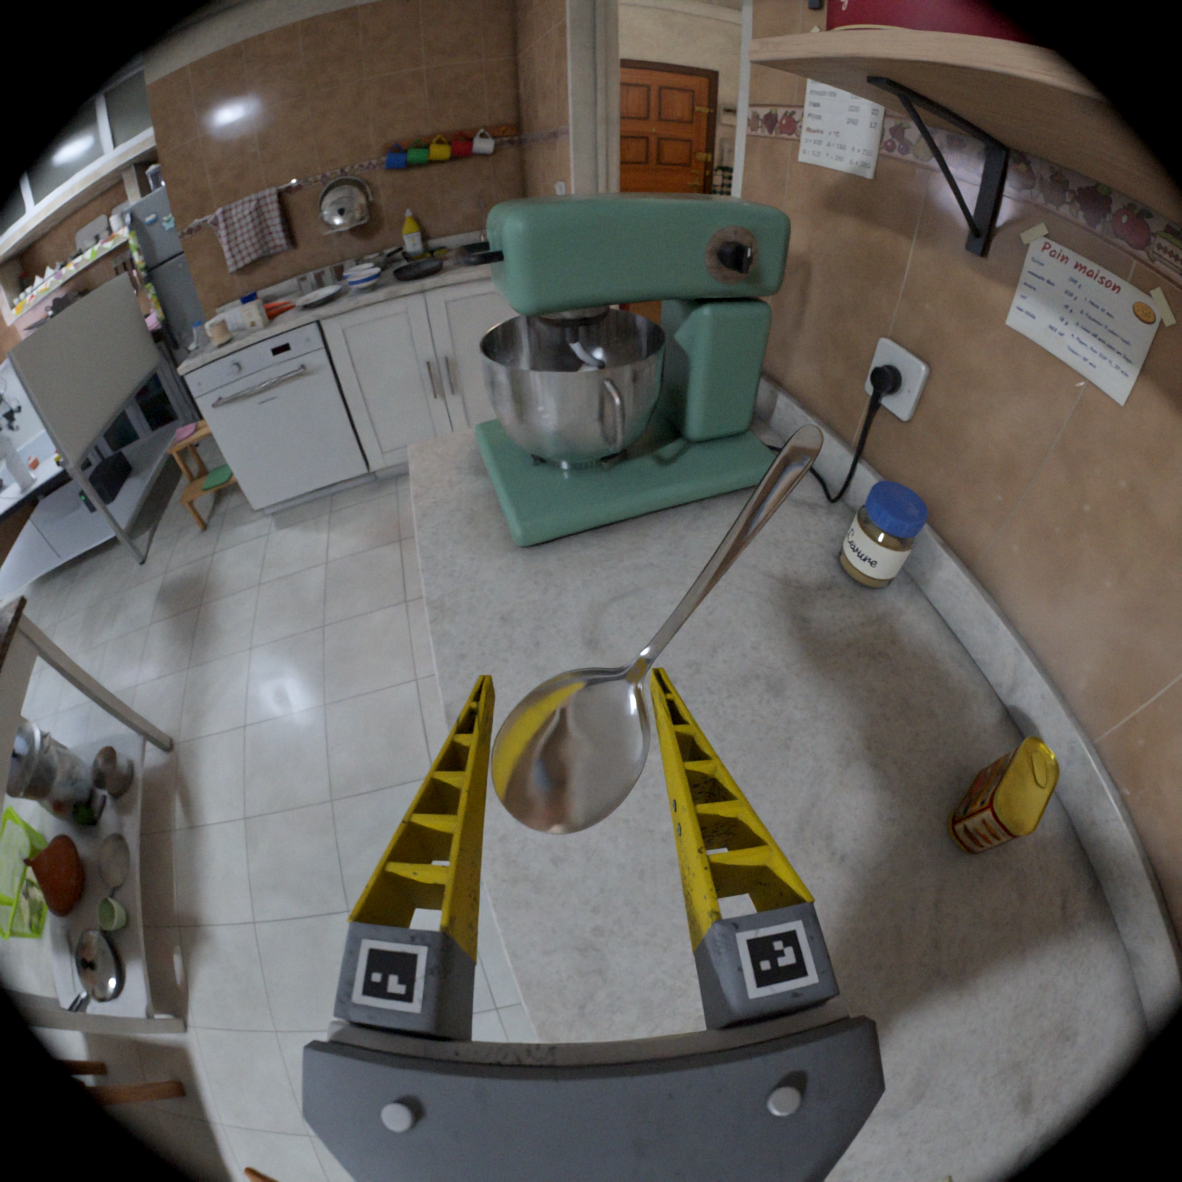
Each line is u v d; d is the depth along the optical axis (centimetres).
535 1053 6.6
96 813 85.4
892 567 49.9
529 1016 28.2
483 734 13.9
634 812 39.0
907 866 33.9
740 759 41.7
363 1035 6.4
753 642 49.6
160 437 223.7
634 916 33.5
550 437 51.9
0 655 55.4
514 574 55.7
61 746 103.6
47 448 146.5
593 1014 28.3
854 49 14.0
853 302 50.4
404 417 185.6
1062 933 25.7
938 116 19.8
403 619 160.4
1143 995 15.9
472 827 11.4
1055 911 27.5
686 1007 28.5
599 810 14.7
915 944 29.2
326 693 141.9
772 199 54.3
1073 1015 19.3
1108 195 14.1
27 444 164.9
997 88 9.8
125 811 96.3
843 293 51.2
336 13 72.0
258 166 114.6
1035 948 25.7
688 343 54.5
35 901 67.9
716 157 274.5
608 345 62.2
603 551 57.8
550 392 46.8
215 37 54.2
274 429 163.0
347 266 168.0
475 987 91.1
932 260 36.4
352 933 7.7
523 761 15.2
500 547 58.5
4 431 152.1
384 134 128.1
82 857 82.4
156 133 75.3
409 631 157.3
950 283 35.7
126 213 121.7
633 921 33.2
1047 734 36.7
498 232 37.4
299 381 153.6
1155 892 19.8
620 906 34.0
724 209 39.3
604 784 15.4
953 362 40.1
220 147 98.5
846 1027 5.8
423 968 7.2
